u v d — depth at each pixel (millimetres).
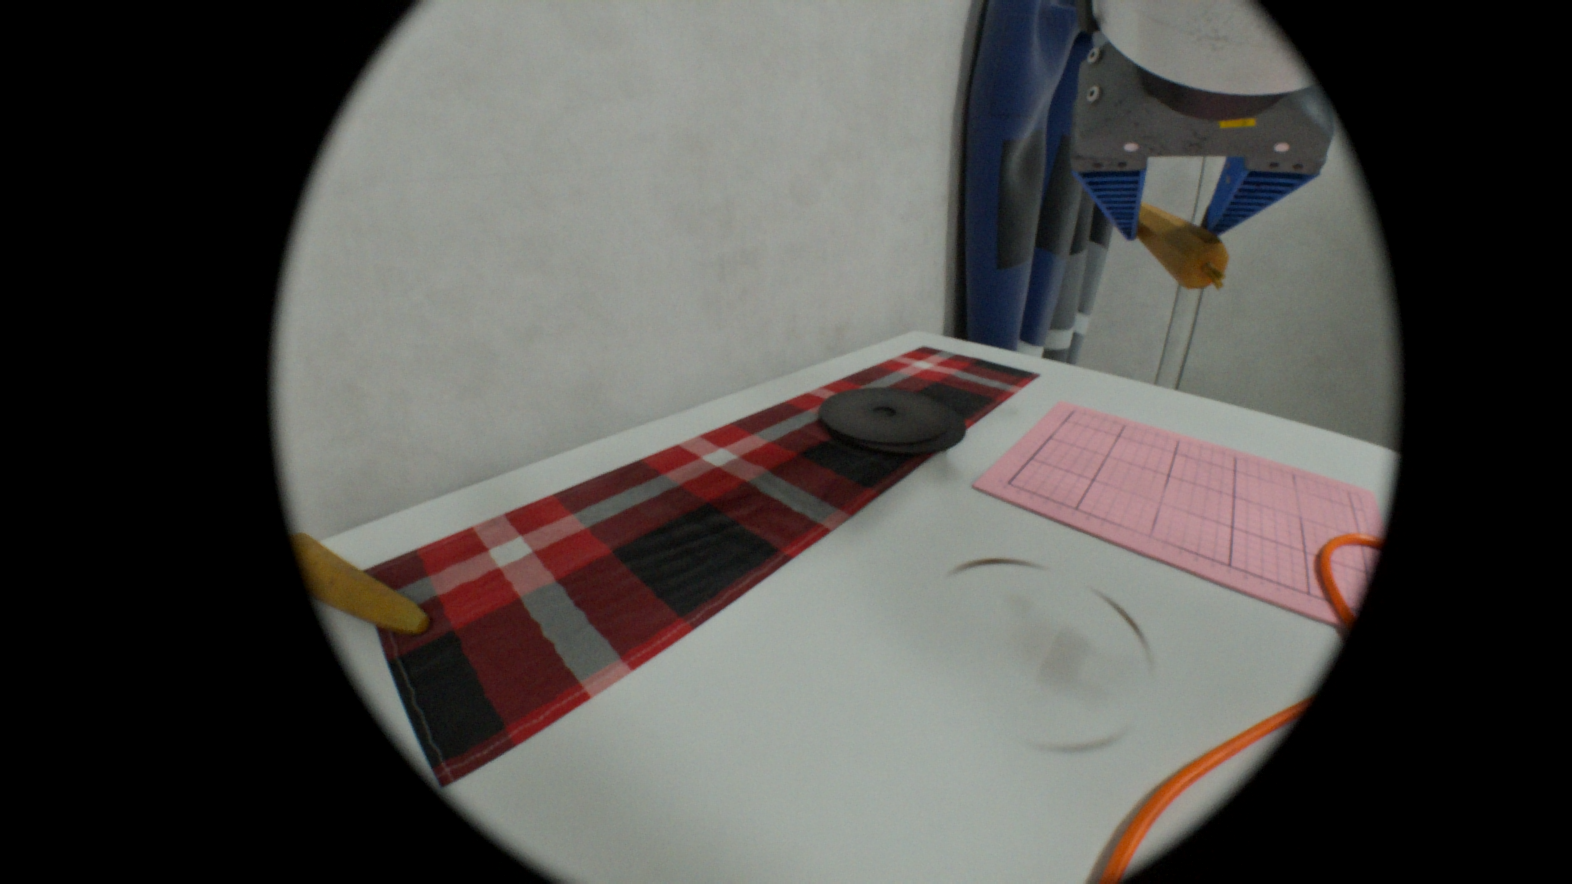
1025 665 221
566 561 271
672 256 427
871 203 625
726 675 212
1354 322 1016
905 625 243
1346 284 1010
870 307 682
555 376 373
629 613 241
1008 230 755
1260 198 216
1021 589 268
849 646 230
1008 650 229
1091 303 1248
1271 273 1123
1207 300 1238
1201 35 100
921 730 191
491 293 322
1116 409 512
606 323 396
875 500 344
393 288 274
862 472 377
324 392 254
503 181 309
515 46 288
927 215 737
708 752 179
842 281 619
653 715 191
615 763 171
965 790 167
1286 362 1147
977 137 713
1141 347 1365
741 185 464
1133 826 143
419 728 166
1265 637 226
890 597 261
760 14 426
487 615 228
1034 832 151
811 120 510
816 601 256
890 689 209
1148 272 1304
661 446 406
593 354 394
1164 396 552
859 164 588
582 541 289
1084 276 1208
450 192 286
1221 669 211
